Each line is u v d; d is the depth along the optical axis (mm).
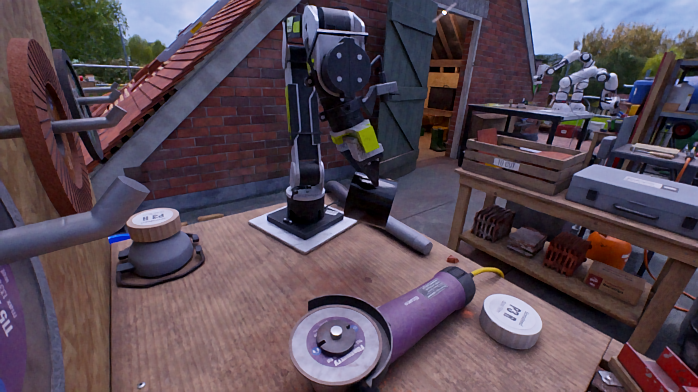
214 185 2405
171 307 456
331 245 650
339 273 560
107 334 393
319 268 571
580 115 3464
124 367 360
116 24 49056
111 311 441
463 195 1931
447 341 426
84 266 362
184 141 2162
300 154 641
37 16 417
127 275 518
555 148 1819
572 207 1413
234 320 440
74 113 259
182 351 386
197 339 405
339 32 374
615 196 1337
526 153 1589
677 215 1185
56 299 245
